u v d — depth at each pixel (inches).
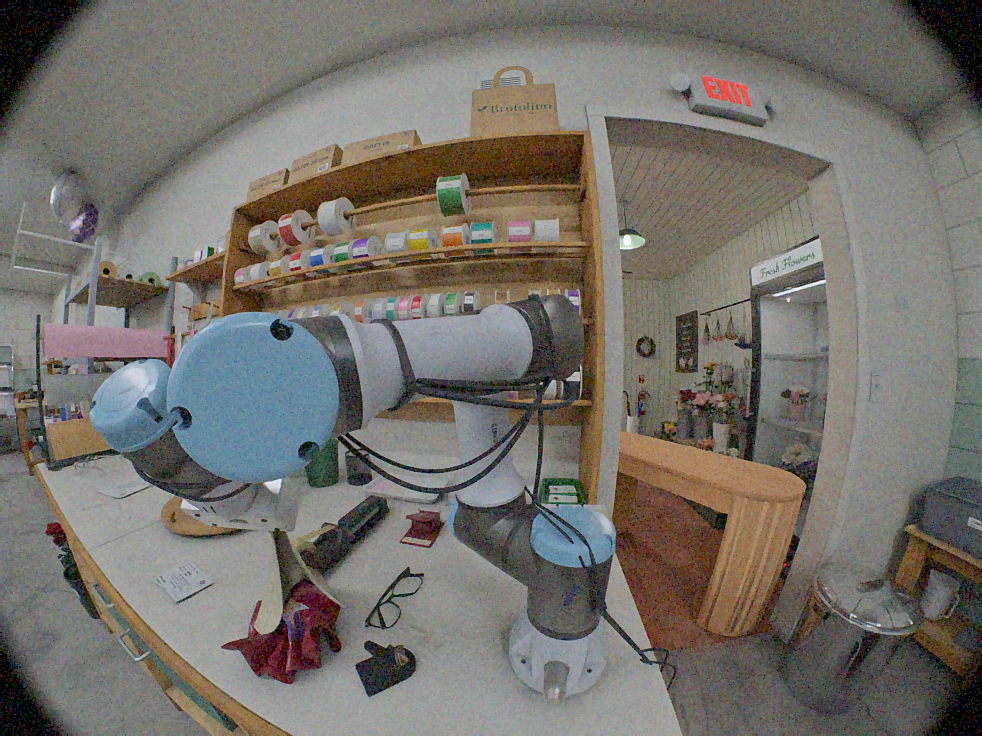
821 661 16.79
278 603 10.24
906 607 11.67
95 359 30.44
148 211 43.67
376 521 23.10
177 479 5.13
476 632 12.38
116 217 48.35
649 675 8.82
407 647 11.04
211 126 35.60
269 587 10.75
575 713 7.61
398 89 31.68
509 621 13.19
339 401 3.96
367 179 28.60
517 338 7.58
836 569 22.61
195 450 2.46
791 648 22.87
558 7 24.20
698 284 124.90
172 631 7.58
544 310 8.07
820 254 35.69
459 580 16.65
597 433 23.59
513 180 29.81
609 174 28.11
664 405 164.90
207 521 8.00
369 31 26.74
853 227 22.47
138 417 3.78
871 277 22.95
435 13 25.30
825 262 28.30
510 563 10.79
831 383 29.09
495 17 26.51
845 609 16.70
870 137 19.72
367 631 11.69
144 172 38.40
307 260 29.43
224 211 37.87
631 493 73.10
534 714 7.73
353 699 7.73
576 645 9.01
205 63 21.89
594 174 22.14
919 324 21.12
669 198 74.81
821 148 22.13
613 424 29.93
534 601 9.93
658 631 38.28
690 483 43.31
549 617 9.31
